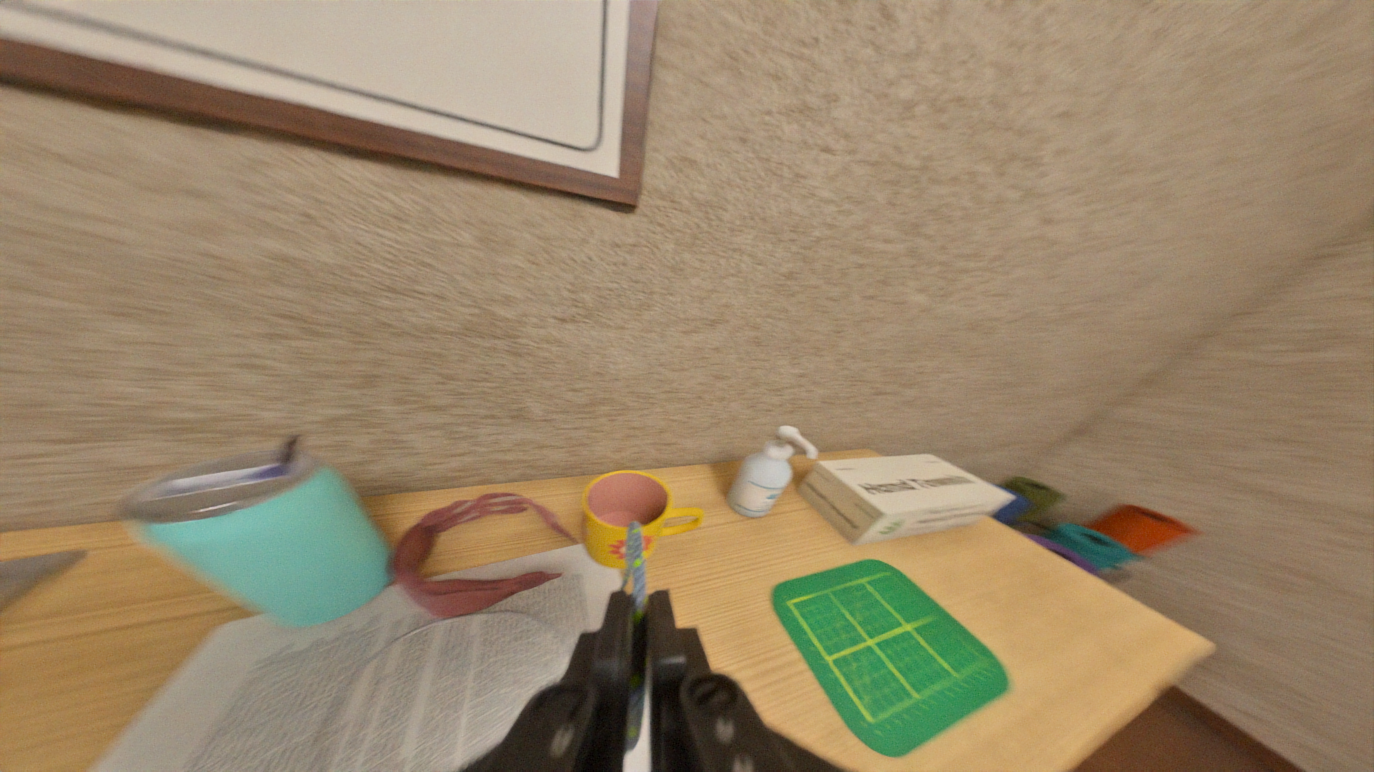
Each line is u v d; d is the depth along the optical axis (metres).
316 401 0.269
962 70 0.247
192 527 0.147
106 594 0.227
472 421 0.326
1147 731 0.727
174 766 0.158
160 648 0.201
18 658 0.189
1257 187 0.445
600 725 0.050
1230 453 0.719
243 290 0.210
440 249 0.226
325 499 0.188
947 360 0.504
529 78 0.181
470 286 0.247
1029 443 0.895
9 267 0.176
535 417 0.346
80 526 0.274
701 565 0.310
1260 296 0.683
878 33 0.218
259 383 0.248
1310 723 0.648
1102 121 0.310
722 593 0.283
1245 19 0.285
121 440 0.247
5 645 0.194
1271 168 0.428
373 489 0.346
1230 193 0.437
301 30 0.151
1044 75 0.267
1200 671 0.760
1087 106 0.296
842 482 0.371
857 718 0.207
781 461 0.341
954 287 0.401
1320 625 0.637
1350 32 0.325
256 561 0.170
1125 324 0.598
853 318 0.386
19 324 0.191
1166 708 0.778
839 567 0.325
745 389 0.413
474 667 0.211
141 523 0.142
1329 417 0.625
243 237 0.195
